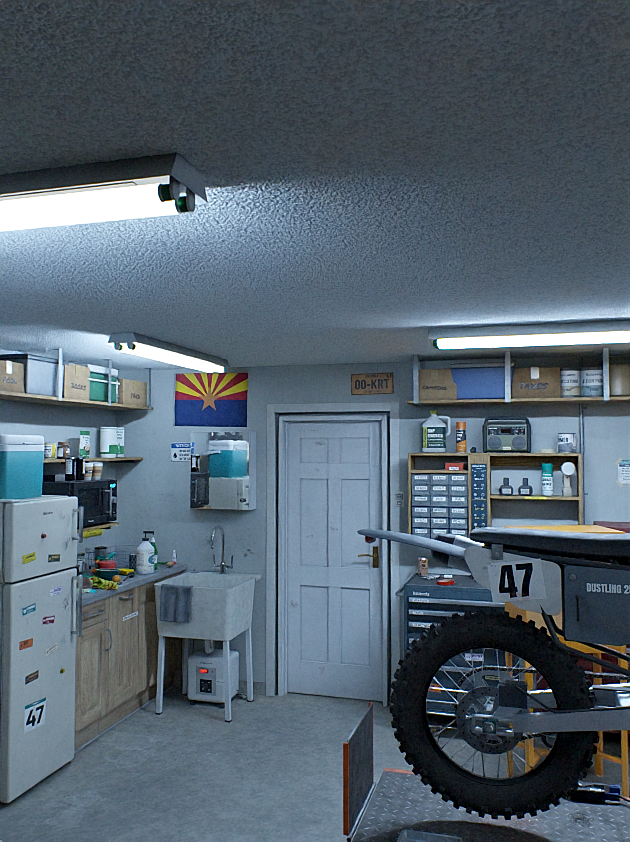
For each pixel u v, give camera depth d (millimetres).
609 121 1355
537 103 1281
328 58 1134
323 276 2576
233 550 5389
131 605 4797
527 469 4835
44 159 1526
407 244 2165
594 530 3788
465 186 1686
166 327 3657
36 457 4039
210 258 2332
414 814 2553
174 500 5537
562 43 1089
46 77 1194
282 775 3983
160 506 5568
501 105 1287
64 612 4027
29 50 1113
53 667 3929
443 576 4814
